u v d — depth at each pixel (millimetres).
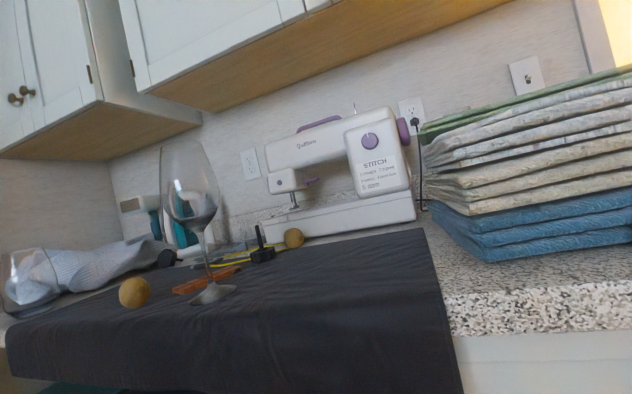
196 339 315
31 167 1004
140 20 749
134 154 1213
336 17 629
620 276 204
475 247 313
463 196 300
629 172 251
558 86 312
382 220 621
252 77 828
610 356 228
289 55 750
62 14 741
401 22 712
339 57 829
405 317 241
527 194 266
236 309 318
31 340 433
